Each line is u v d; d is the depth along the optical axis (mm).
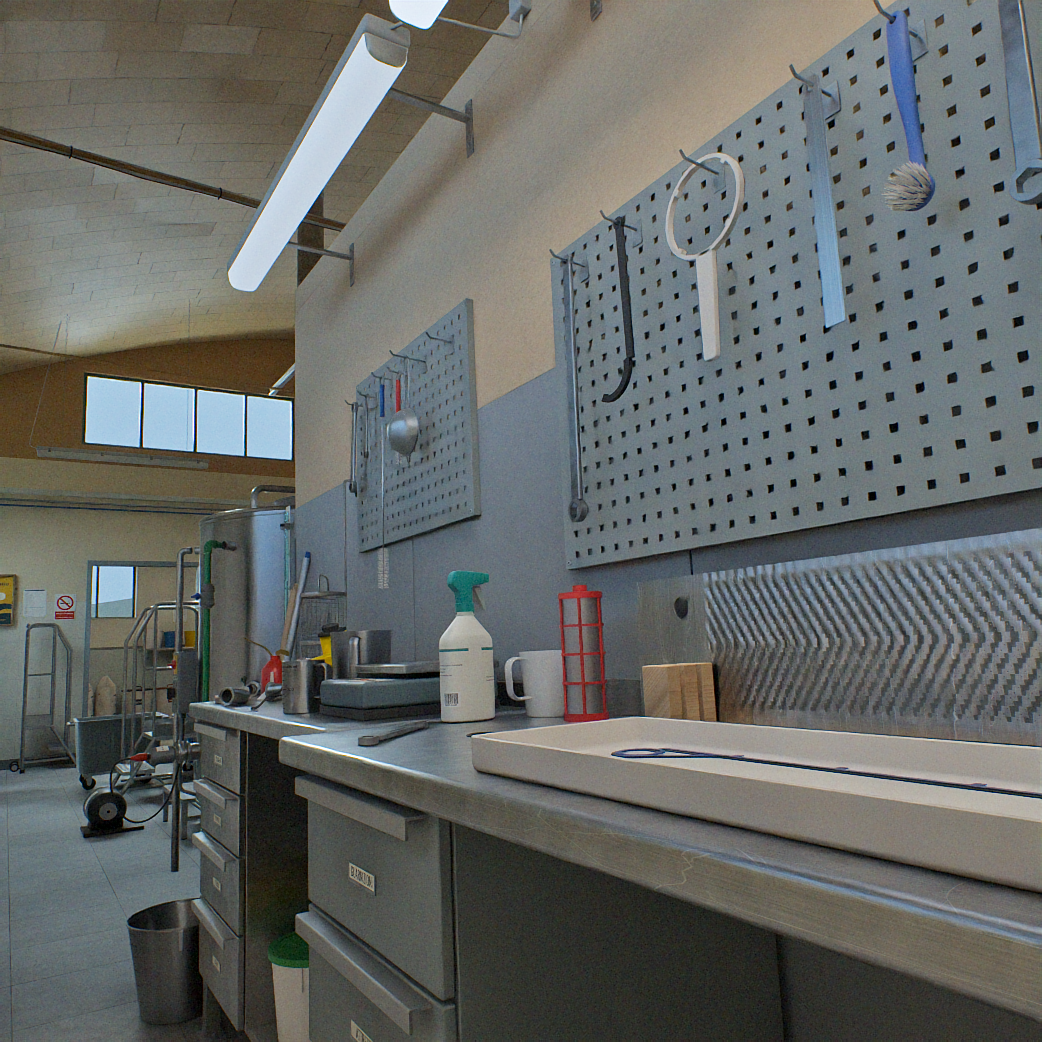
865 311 1001
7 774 7840
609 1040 911
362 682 1503
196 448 9710
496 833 696
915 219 950
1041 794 562
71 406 9012
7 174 5203
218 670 3316
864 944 397
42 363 8864
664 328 1343
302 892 1961
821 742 739
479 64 1940
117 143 5337
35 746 8360
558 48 1650
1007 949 341
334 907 1085
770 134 1142
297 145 1978
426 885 857
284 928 1927
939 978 366
